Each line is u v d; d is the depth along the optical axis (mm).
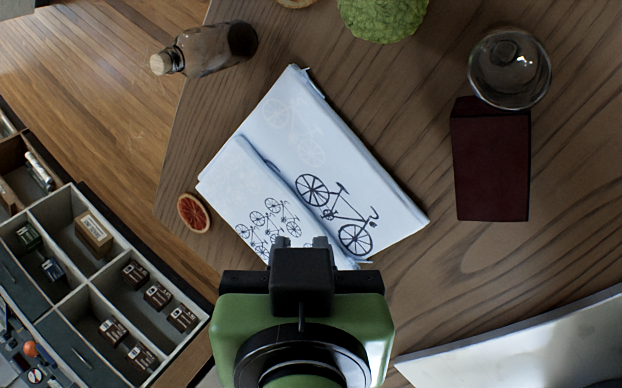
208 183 392
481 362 337
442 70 246
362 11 200
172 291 2083
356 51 268
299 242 376
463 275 319
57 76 1836
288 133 319
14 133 2322
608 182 219
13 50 2003
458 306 338
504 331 314
